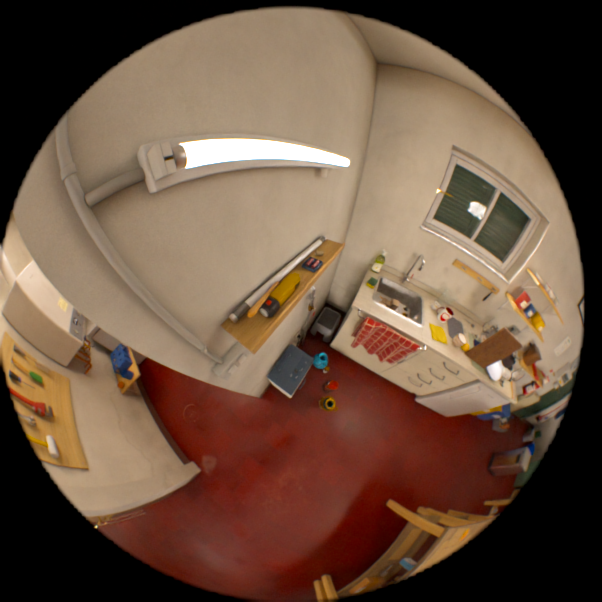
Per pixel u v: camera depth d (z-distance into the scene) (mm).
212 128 125
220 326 370
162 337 229
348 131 388
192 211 183
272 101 147
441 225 715
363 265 1251
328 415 1166
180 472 605
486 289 606
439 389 846
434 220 731
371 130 528
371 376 1385
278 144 162
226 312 367
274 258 443
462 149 279
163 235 164
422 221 726
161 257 176
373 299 916
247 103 126
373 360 1186
